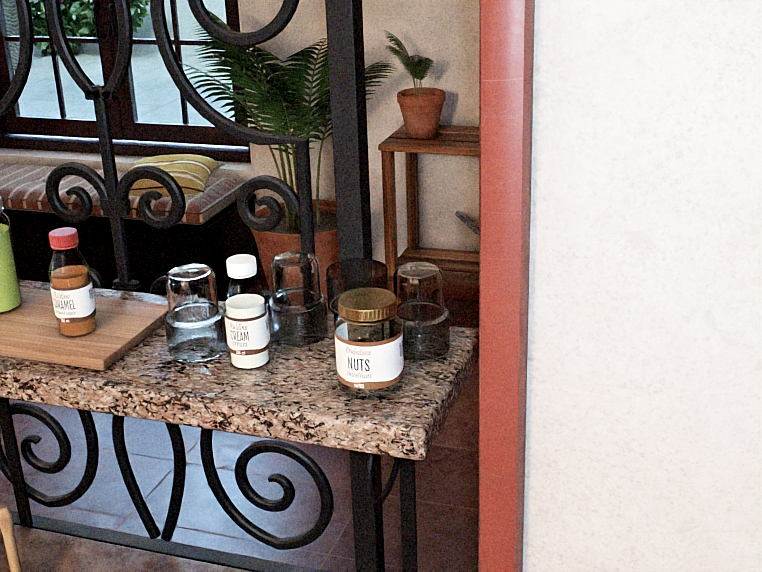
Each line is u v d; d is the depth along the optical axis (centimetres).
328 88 383.0
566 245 96.4
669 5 85.7
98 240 430.0
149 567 183.4
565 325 99.5
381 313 128.0
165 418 136.1
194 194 426.3
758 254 91.1
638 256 94.6
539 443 105.3
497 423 102.4
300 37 417.8
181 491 183.6
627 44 87.9
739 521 101.5
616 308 97.2
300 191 153.3
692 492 101.9
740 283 92.6
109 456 333.2
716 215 91.0
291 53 421.6
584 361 100.3
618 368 99.4
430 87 408.6
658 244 93.6
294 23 416.4
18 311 157.1
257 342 138.9
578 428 103.2
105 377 139.8
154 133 471.2
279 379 137.7
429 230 432.0
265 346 140.1
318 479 172.5
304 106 373.2
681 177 90.7
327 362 141.8
